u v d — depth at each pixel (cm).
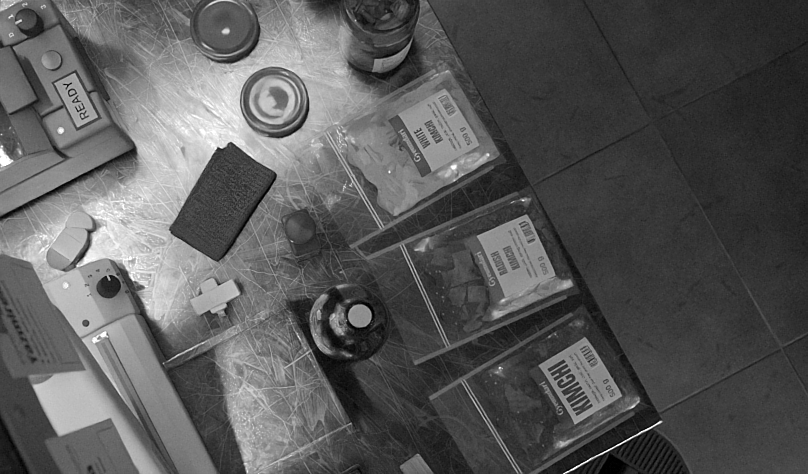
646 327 179.3
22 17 81.5
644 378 178.6
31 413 40.5
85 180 93.4
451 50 94.3
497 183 93.4
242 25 93.3
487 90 182.6
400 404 91.8
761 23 183.5
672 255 180.3
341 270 92.8
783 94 182.5
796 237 180.5
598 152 181.7
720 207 180.9
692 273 180.0
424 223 93.1
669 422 178.0
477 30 183.5
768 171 181.4
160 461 71.6
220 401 88.0
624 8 183.8
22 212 93.2
